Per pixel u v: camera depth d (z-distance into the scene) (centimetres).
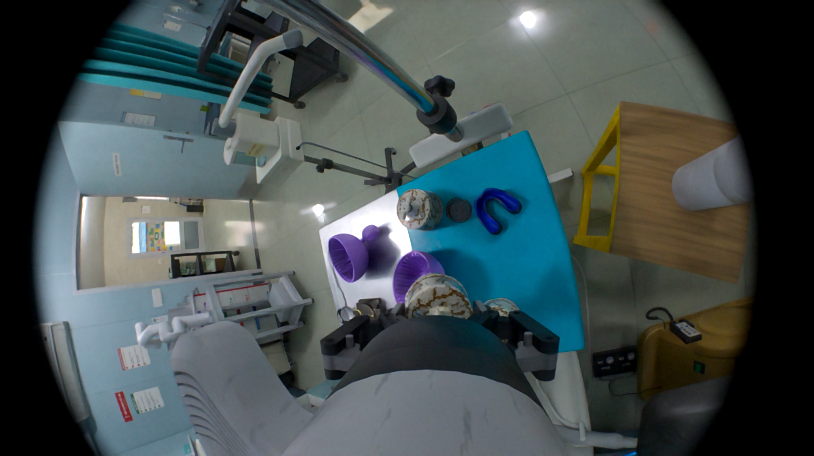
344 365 12.0
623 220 32.7
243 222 297.5
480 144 42.0
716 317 37.5
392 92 134.7
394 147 136.8
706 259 21.9
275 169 67.5
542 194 27.9
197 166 172.2
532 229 29.2
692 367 38.0
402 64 128.4
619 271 73.3
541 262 28.7
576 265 84.8
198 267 259.2
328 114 173.0
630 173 30.9
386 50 134.9
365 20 144.7
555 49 76.3
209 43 86.7
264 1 8.9
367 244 47.2
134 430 98.7
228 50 202.5
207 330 5.0
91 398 78.4
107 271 294.2
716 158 13.3
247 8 218.7
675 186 24.6
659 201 27.8
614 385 71.8
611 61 61.9
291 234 212.3
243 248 302.2
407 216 35.8
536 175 28.1
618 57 59.3
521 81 89.6
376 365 5.6
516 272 30.9
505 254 31.7
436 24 110.7
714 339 32.7
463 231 35.3
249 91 159.2
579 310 25.7
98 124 74.4
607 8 54.0
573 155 81.5
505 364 5.6
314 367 208.7
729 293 39.6
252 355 5.3
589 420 28.0
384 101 138.9
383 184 143.5
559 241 27.0
